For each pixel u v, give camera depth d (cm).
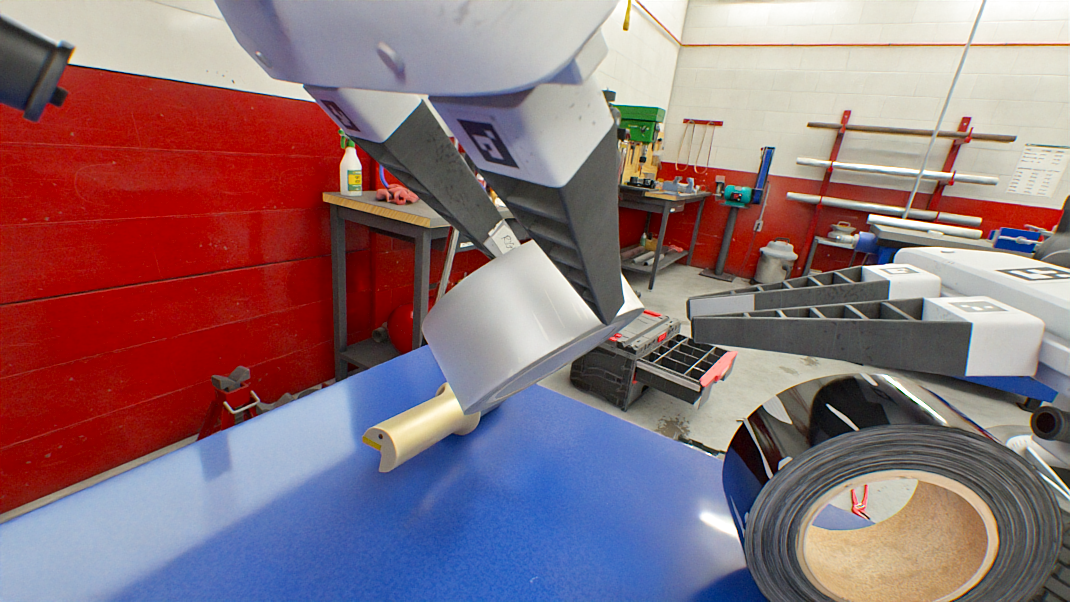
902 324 18.5
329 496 29.0
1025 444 131.3
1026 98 379.7
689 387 199.6
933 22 398.8
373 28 8.3
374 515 28.0
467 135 11.1
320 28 9.7
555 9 6.9
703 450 175.1
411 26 7.5
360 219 180.2
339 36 9.5
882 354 19.2
